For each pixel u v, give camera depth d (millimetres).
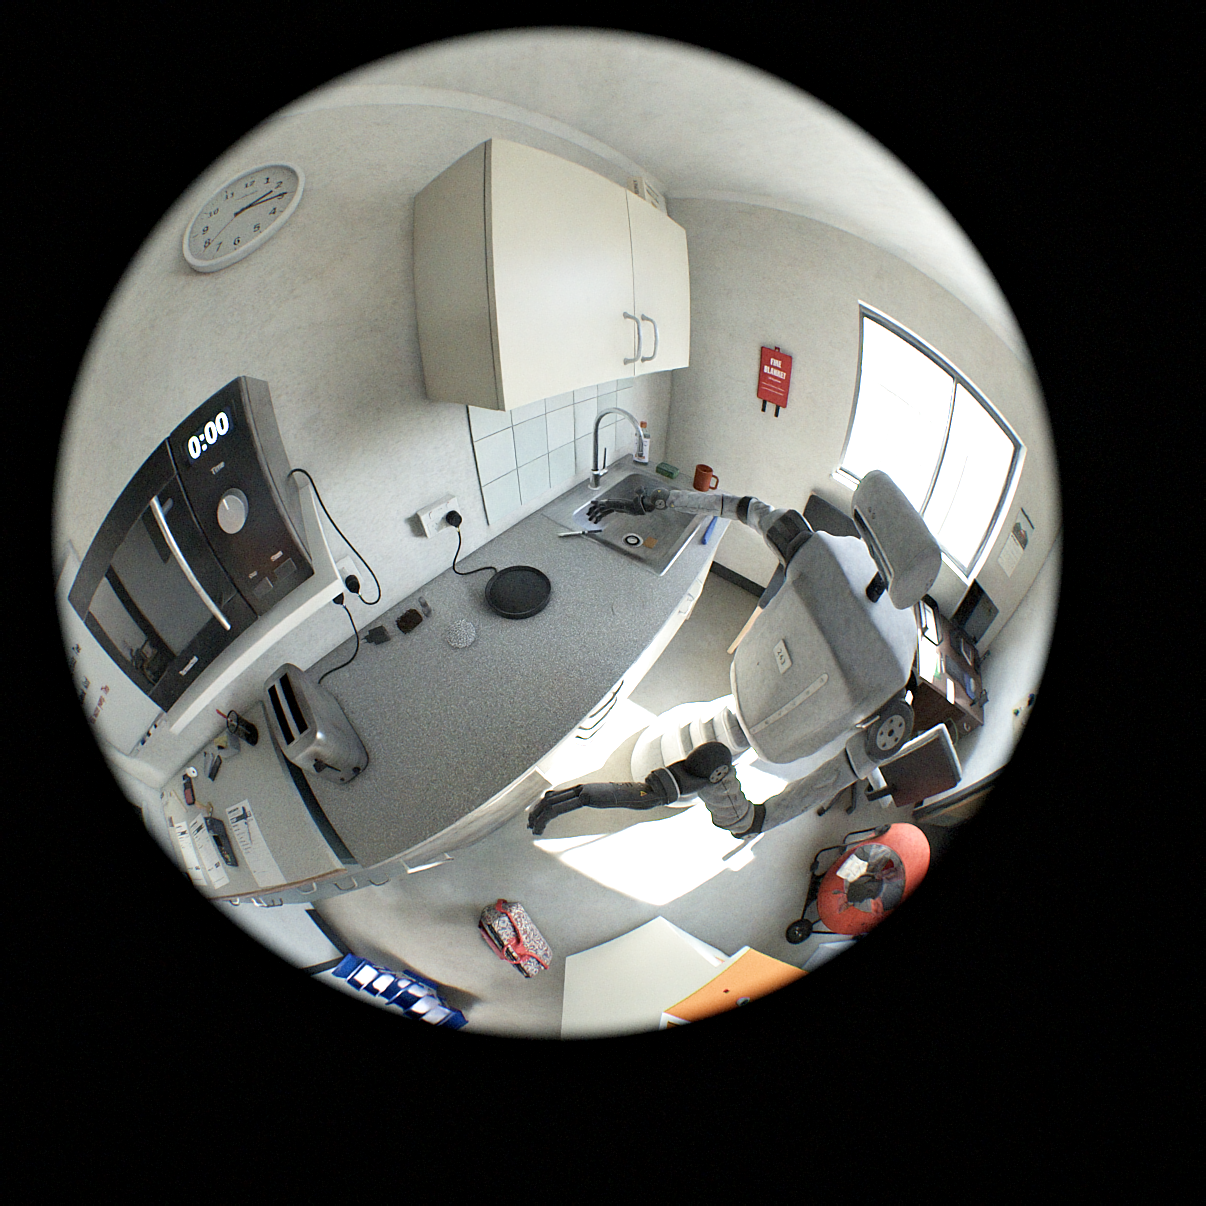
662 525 1349
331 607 660
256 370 288
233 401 127
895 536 188
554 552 997
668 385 1585
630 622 779
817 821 453
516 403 509
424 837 323
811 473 1223
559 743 553
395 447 664
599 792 276
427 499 802
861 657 257
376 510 690
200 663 123
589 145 333
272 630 227
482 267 341
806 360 929
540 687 650
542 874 645
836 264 405
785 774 835
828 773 199
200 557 133
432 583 908
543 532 1075
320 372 425
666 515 1363
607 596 851
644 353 728
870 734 167
